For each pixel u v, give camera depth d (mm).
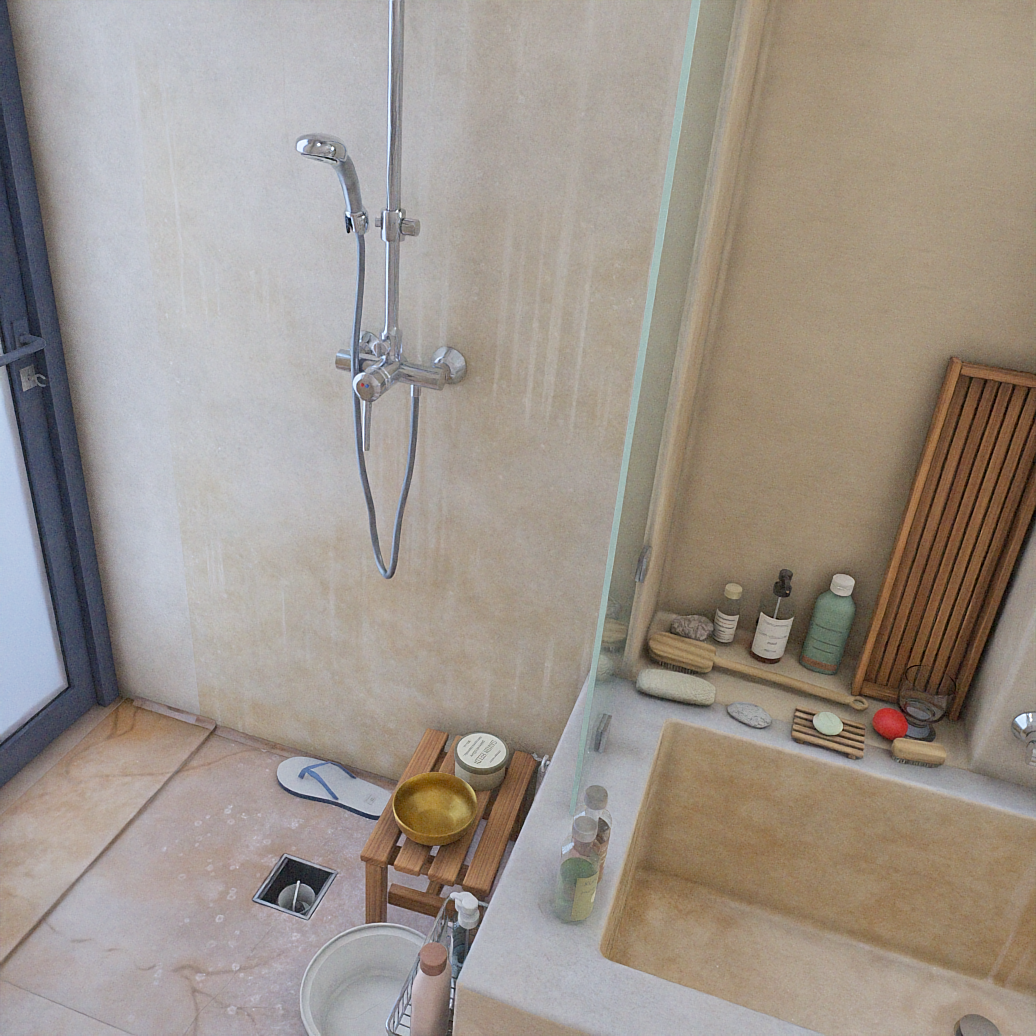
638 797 1503
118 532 2006
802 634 1858
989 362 1527
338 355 1547
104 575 2080
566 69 1315
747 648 1864
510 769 1851
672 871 1840
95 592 2081
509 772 1844
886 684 1800
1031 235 1428
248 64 1456
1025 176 1397
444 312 1538
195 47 1471
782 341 1616
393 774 2072
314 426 1722
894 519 1694
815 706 1728
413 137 1426
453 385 1593
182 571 1997
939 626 1693
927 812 1592
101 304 1751
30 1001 1594
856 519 1717
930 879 1653
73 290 1757
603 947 1367
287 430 1745
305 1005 1547
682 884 1841
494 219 1443
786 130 1469
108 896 1791
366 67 1401
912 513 1602
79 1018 1576
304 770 2045
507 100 1358
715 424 1721
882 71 1394
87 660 2147
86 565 2033
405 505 1737
